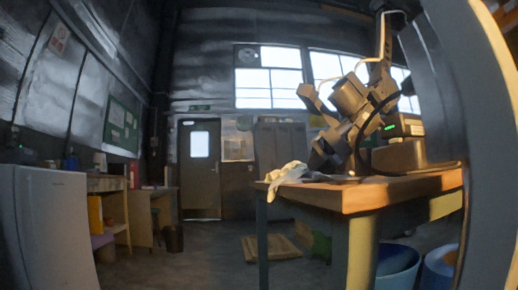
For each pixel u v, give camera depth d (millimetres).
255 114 4413
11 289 350
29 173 550
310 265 1678
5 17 432
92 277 885
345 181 215
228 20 4709
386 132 395
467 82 84
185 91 4306
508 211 51
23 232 451
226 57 4537
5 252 393
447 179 186
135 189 2088
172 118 4168
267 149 3752
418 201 198
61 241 702
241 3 4226
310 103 407
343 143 350
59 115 1318
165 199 2816
